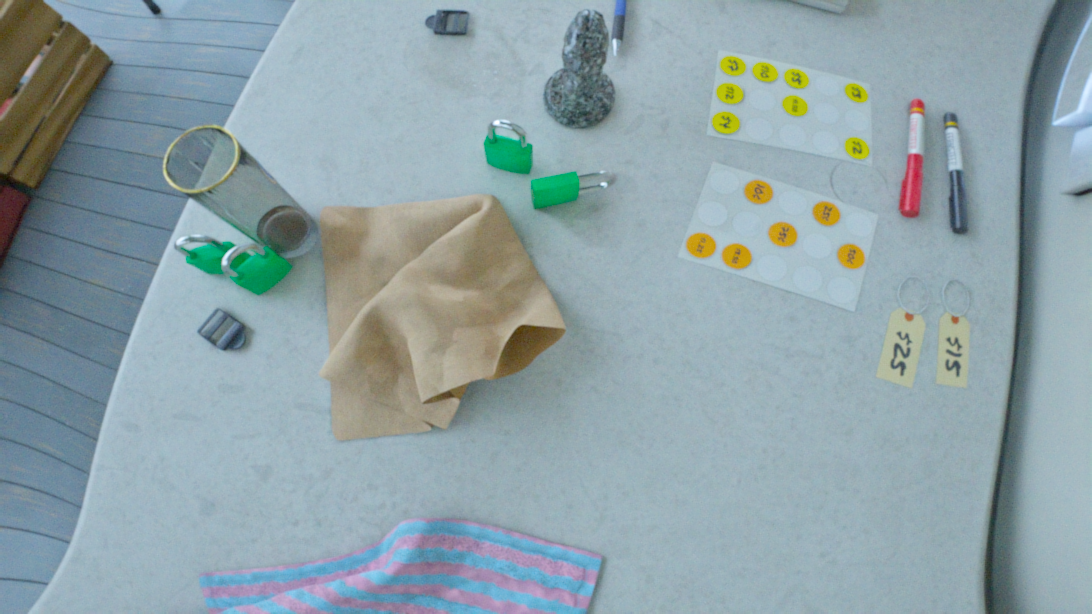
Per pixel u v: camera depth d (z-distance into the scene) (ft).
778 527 1.477
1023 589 1.485
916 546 1.446
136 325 1.639
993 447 1.503
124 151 4.504
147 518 1.500
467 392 1.574
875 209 1.682
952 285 1.623
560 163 1.732
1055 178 1.749
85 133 4.556
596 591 1.449
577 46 1.436
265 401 1.577
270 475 1.529
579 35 1.434
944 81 1.799
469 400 1.568
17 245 4.318
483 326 1.528
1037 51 2.028
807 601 1.425
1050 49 1.983
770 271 1.640
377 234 1.671
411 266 1.587
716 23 1.845
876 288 1.625
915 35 1.847
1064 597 1.418
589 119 1.742
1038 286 1.699
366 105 1.789
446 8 1.873
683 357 1.587
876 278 1.632
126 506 1.507
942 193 1.694
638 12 1.858
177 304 1.647
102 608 1.435
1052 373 1.557
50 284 4.225
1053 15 2.053
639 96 1.782
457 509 1.502
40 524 3.772
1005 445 1.656
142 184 4.406
